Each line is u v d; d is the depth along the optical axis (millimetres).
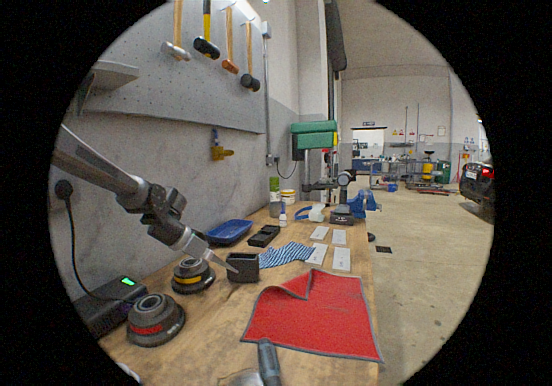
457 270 1811
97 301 356
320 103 1908
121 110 423
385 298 1586
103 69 283
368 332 345
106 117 424
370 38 5284
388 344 1153
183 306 436
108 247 451
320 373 278
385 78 7367
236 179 991
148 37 448
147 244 559
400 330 1247
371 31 4883
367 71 7491
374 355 296
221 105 778
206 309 428
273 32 1295
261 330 368
